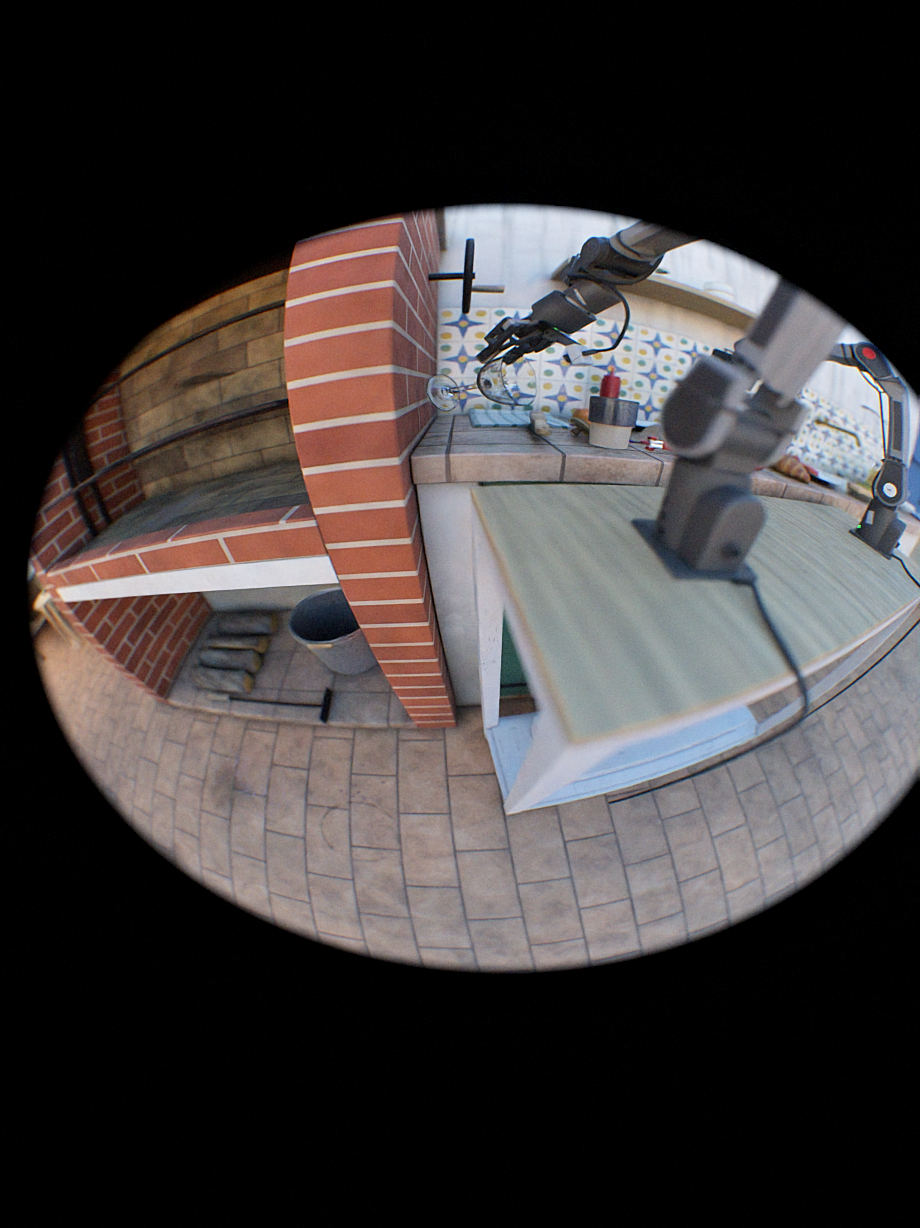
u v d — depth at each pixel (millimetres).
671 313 583
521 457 413
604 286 207
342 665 972
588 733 124
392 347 238
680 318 594
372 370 254
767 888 303
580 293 226
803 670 157
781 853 416
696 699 135
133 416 475
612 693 141
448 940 303
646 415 884
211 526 376
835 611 188
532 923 373
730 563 211
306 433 294
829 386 685
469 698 974
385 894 433
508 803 522
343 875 465
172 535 362
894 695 820
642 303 565
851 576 236
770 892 280
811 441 915
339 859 512
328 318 191
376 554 437
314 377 245
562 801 635
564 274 229
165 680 820
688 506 215
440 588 616
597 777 678
